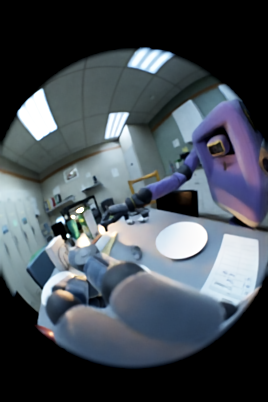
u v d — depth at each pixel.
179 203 0.529
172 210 0.610
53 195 2.225
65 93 0.362
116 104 1.202
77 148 2.231
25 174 1.064
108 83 0.577
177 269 0.179
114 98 1.006
